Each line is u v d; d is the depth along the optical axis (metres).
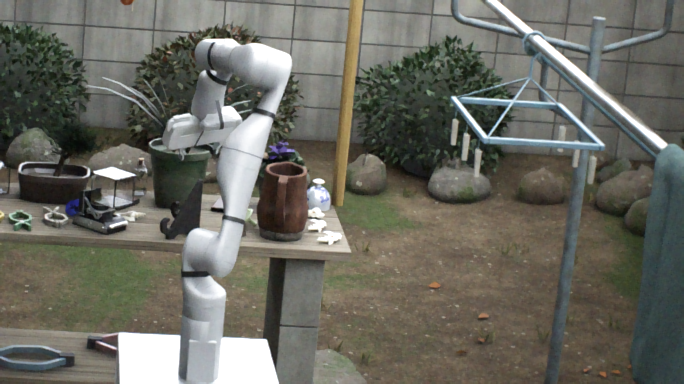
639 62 10.009
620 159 9.502
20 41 9.091
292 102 9.978
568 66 3.504
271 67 3.681
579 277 7.873
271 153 4.512
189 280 3.682
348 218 8.535
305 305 4.322
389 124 9.489
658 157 2.833
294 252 4.254
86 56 9.860
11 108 9.169
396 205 8.828
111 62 9.875
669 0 4.789
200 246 3.649
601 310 7.438
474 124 3.795
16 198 4.502
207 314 3.677
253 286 7.423
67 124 4.538
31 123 9.242
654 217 2.817
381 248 8.091
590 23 9.932
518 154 10.082
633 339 2.921
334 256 4.261
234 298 7.254
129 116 9.290
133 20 9.819
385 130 9.395
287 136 10.028
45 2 9.772
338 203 4.649
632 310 7.466
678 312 2.688
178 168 4.462
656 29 9.957
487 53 9.952
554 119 10.075
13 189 4.578
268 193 4.291
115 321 6.878
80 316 6.903
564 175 9.681
